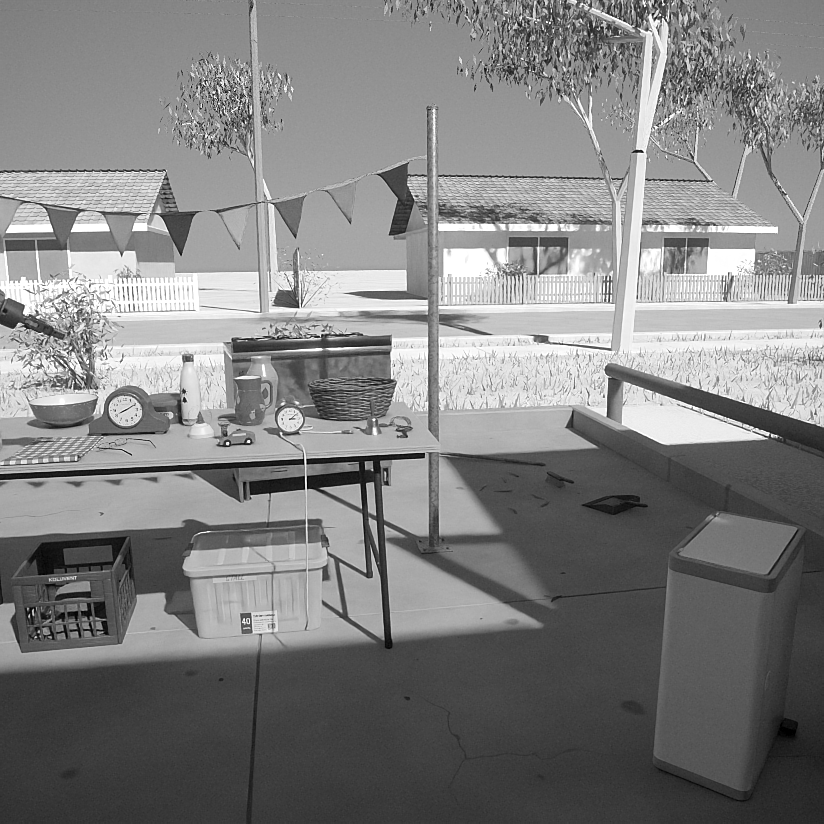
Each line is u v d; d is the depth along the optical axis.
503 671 2.337
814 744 1.939
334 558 3.260
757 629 1.644
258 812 1.727
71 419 2.547
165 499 4.097
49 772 1.857
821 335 12.472
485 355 9.853
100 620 2.487
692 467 4.087
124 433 2.485
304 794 1.788
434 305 3.139
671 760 1.831
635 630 2.587
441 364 9.050
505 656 2.428
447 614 2.727
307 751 1.952
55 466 2.103
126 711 2.127
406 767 1.887
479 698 2.191
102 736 2.010
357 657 2.430
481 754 1.935
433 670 2.348
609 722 2.063
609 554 3.272
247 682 2.284
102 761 1.905
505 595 2.879
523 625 2.637
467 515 3.804
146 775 1.853
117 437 2.427
